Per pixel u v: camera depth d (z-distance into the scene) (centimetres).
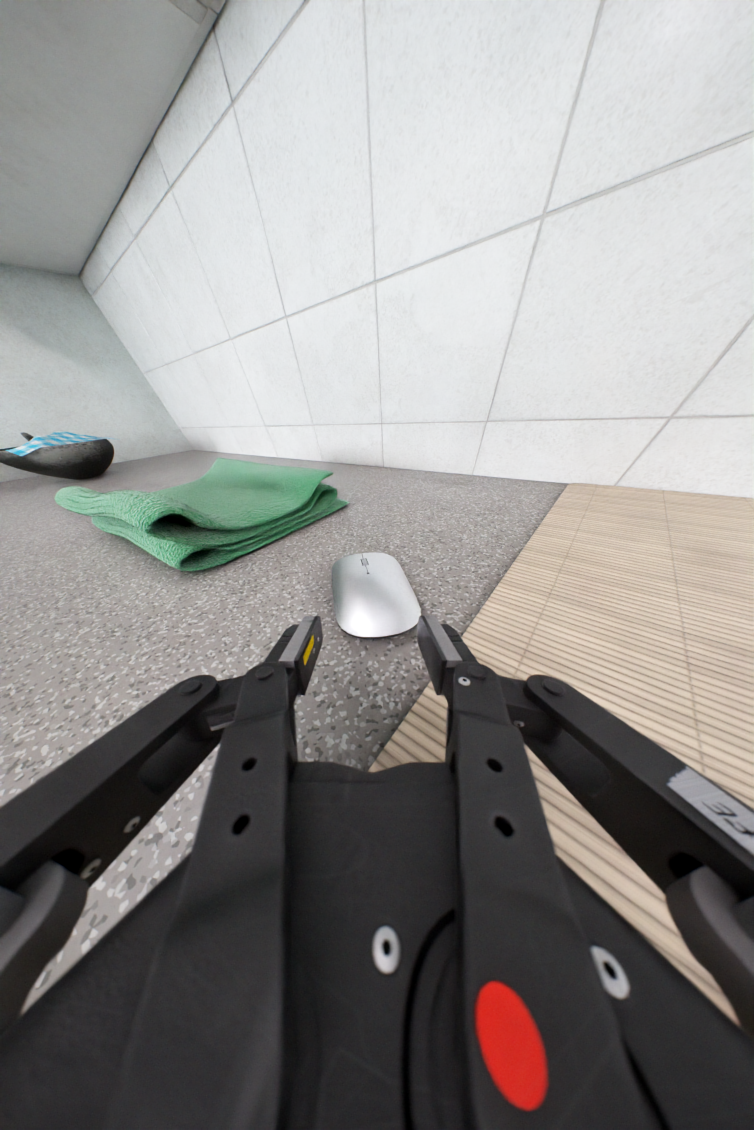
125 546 29.3
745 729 9.8
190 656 15.3
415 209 26.2
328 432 54.9
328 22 21.6
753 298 19.8
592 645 13.4
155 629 17.5
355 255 31.5
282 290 39.4
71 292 66.3
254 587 20.7
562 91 18.4
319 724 11.5
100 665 15.2
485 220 24.2
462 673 7.0
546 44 17.6
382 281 31.8
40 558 28.3
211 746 6.7
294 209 31.6
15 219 45.9
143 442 91.2
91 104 30.3
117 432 85.1
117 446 86.8
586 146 19.3
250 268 39.7
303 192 30.1
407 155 24.1
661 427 27.3
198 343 58.2
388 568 18.8
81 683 14.3
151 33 25.1
